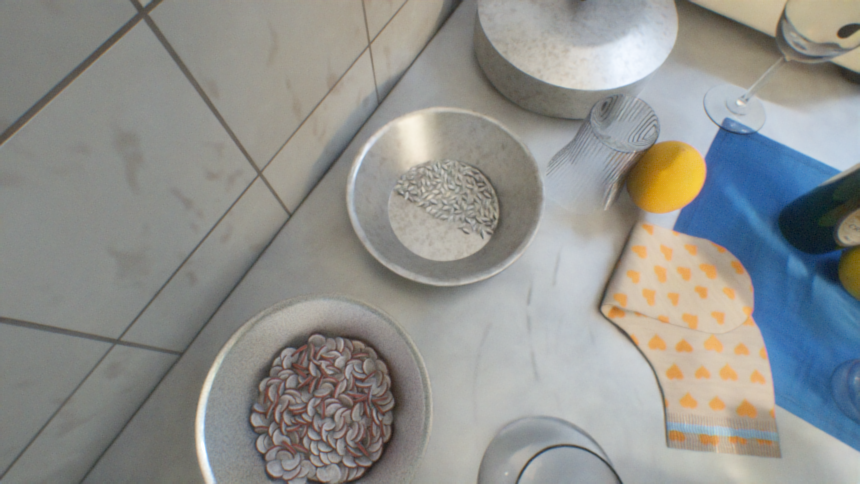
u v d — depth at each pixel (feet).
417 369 1.073
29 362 0.791
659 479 1.122
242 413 1.109
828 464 1.140
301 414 1.119
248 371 1.129
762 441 1.148
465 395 1.185
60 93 0.608
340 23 1.089
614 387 1.198
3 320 0.706
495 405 1.178
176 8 0.693
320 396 1.130
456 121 1.343
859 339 1.248
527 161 1.277
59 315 0.796
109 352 0.963
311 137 1.242
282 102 1.047
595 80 1.334
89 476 1.106
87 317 0.857
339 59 1.166
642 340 1.229
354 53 1.215
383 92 1.501
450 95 1.523
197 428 1.013
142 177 0.802
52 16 0.554
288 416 1.124
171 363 1.204
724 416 1.168
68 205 0.703
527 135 1.471
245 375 1.123
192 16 0.725
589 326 1.254
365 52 1.264
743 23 1.589
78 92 0.628
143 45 0.677
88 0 0.580
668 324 1.246
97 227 0.772
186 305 1.126
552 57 1.343
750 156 1.451
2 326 0.710
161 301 1.030
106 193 0.753
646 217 1.374
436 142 1.384
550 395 1.189
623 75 1.342
